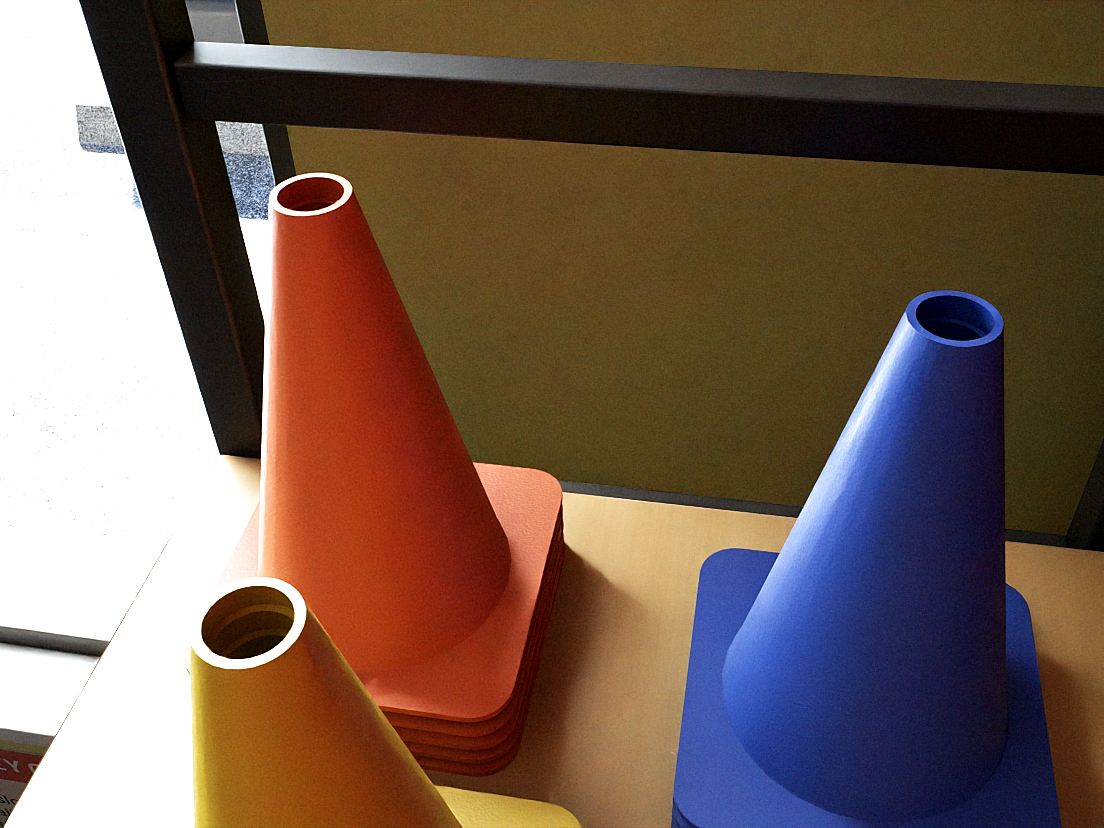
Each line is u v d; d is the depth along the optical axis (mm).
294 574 430
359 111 455
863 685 374
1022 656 448
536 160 587
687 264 612
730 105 424
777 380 652
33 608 1130
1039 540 559
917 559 346
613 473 725
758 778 413
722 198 582
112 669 496
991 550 353
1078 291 580
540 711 473
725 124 430
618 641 498
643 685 481
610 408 690
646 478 723
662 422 689
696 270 614
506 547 483
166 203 497
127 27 445
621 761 455
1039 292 584
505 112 443
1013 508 683
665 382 668
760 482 707
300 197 377
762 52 529
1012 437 648
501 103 441
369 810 288
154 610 519
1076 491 666
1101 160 412
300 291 367
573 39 541
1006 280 583
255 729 260
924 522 339
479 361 684
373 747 288
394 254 643
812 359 638
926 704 374
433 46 557
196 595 525
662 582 522
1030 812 400
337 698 272
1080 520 544
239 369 556
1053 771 411
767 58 530
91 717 478
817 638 377
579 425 703
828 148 428
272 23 564
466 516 439
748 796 408
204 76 457
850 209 573
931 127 416
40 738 1059
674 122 433
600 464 722
